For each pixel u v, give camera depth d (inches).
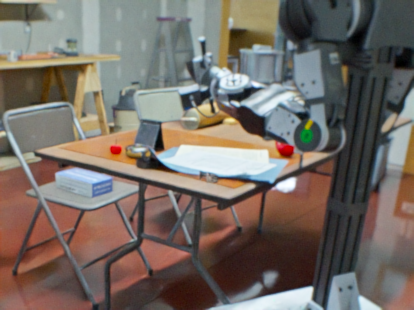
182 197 145.73
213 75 42.24
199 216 67.02
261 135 38.52
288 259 109.02
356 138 39.75
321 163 68.36
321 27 33.18
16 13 176.11
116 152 66.48
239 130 83.76
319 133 34.19
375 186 153.70
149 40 229.65
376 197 149.79
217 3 214.48
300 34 35.07
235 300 92.70
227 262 107.19
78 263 105.63
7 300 91.38
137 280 99.22
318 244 116.69
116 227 124.06
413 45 36.53
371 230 125.34
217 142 74.56
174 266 105.07
